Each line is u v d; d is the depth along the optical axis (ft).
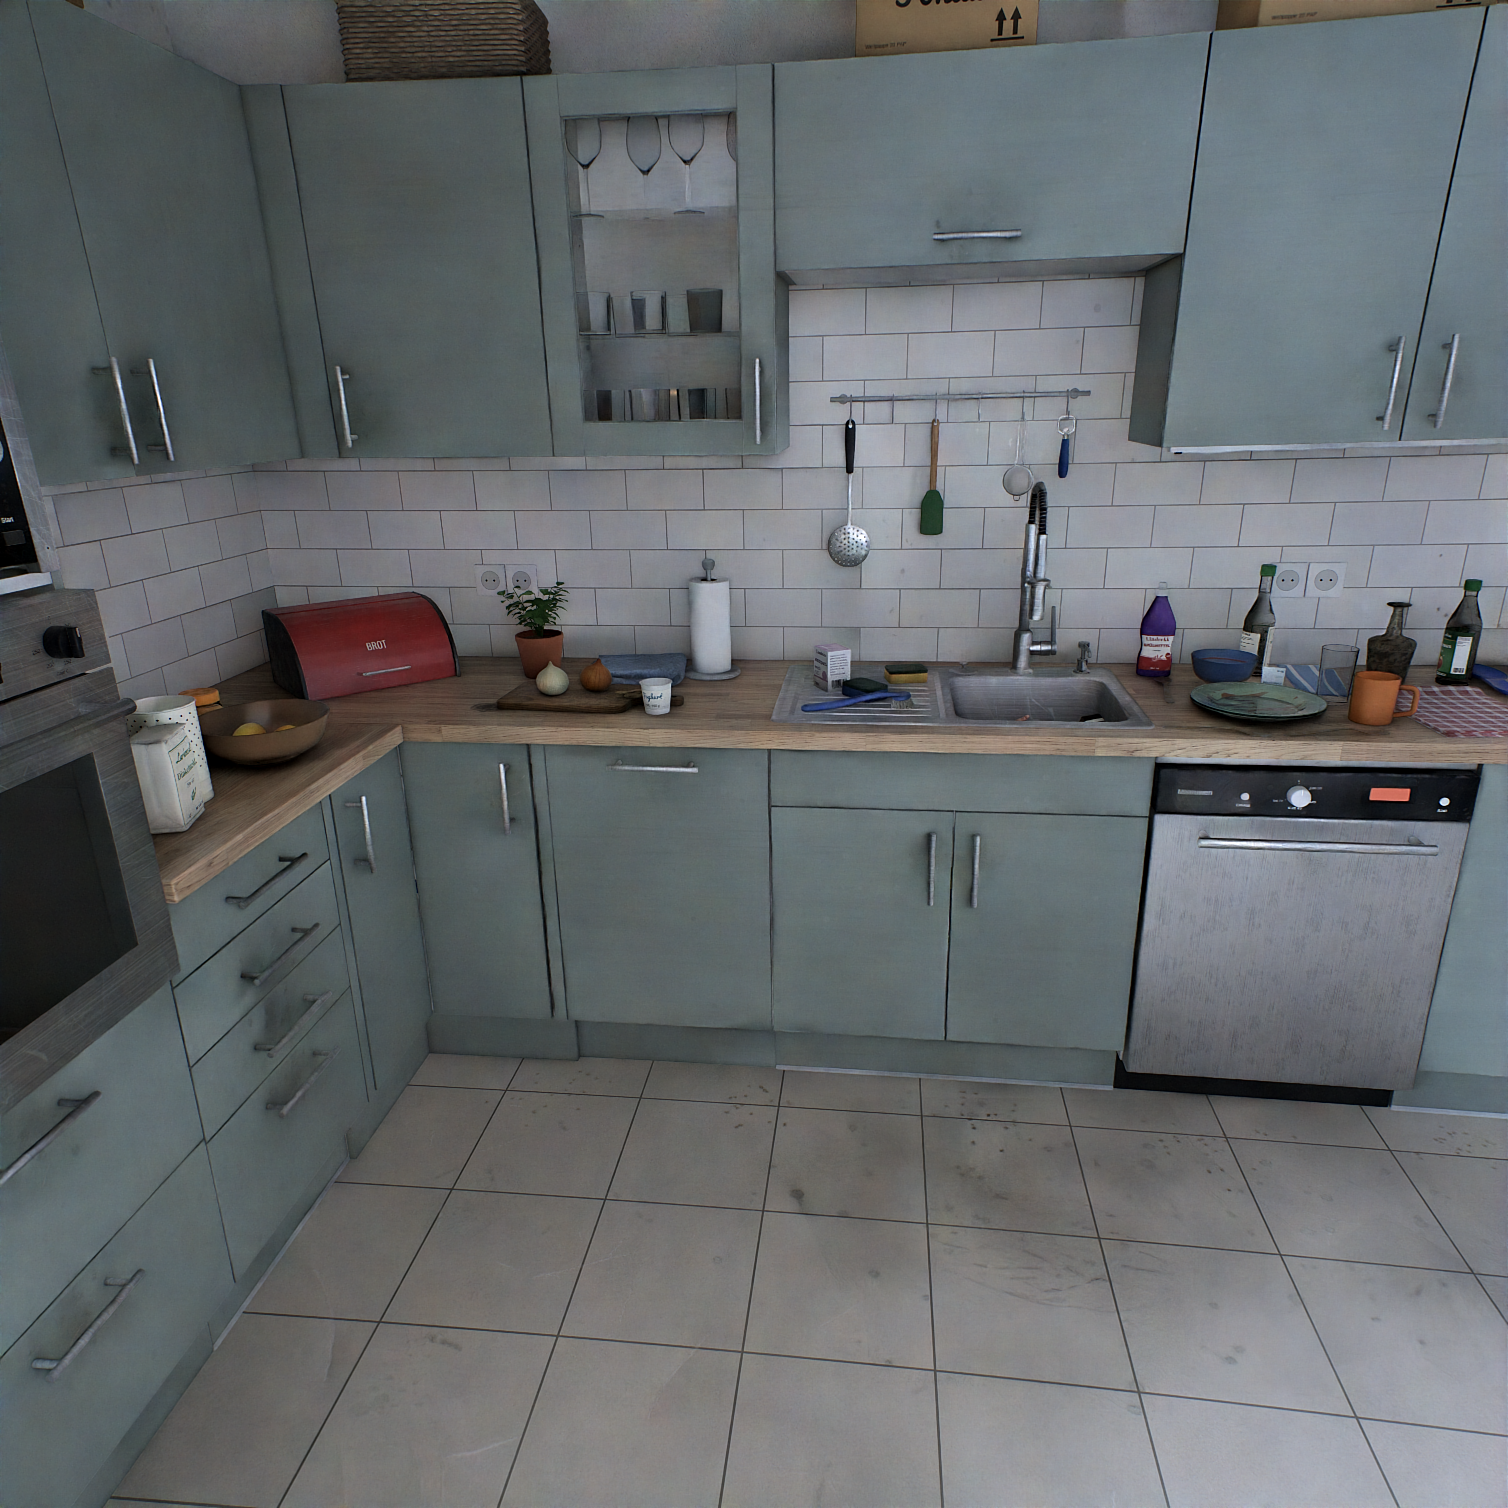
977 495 8.496
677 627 9.155
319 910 6.742
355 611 8.561
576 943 8.134
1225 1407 5.729
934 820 7.446
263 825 5.902
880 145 6.827
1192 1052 7.749
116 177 6.038
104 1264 4.990
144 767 5.570
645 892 7.916
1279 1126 7.820
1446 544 8.214
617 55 7.825
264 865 6.133
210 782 6.206
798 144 6.880
